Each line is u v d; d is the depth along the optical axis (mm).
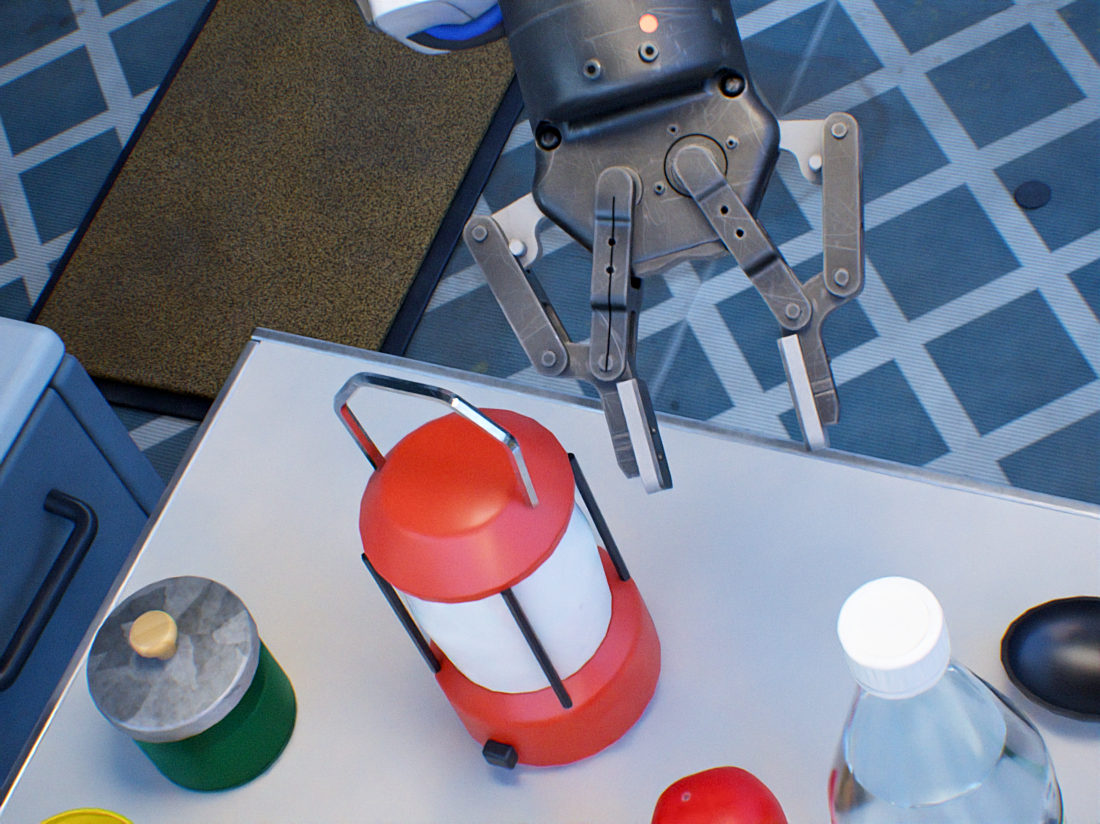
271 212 2355
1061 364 2043
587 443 1233
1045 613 1091
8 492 1802
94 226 2408
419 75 2408
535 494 1008
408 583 1022
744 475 1197
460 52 2411
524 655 1064
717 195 808
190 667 1125
